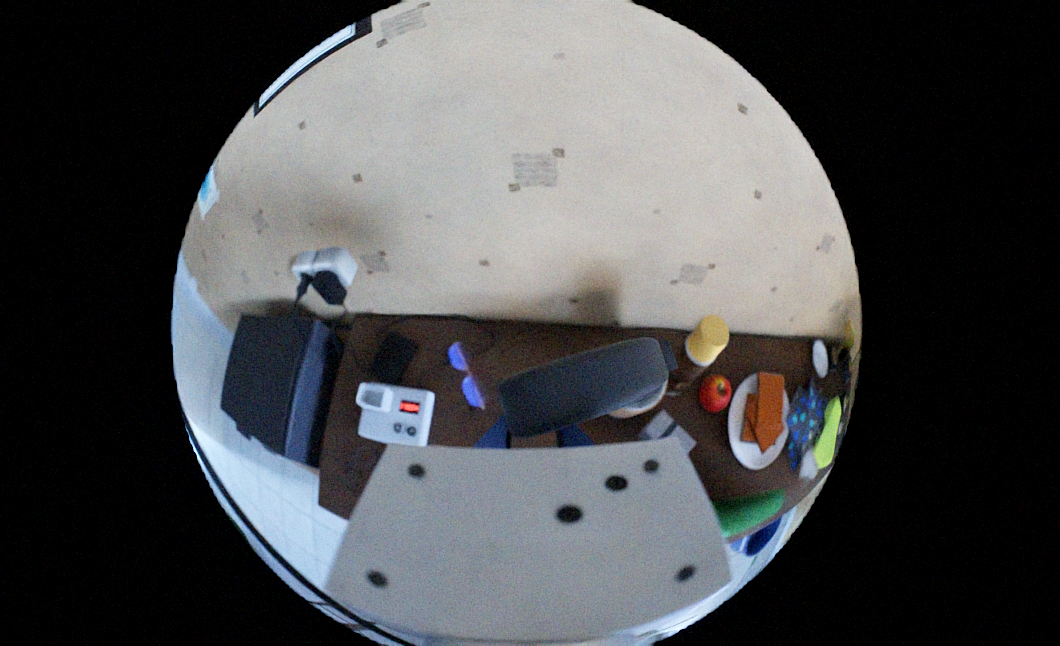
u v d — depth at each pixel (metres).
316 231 0.455
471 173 0.351
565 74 0.219
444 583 0.059
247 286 0.655
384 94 0.241
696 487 0.085
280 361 0.568
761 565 0.592
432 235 0.458
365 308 0.687
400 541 0.072
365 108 0.255
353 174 0.349
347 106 0.245
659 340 0.588
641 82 0.206
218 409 1.425
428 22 0.148
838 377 0.430
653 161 0.295
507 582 0.060
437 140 0.308
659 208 0.355
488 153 0.323
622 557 0.065
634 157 0.297
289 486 1.265
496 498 0.093
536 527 0.081
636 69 0.192
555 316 0.623
